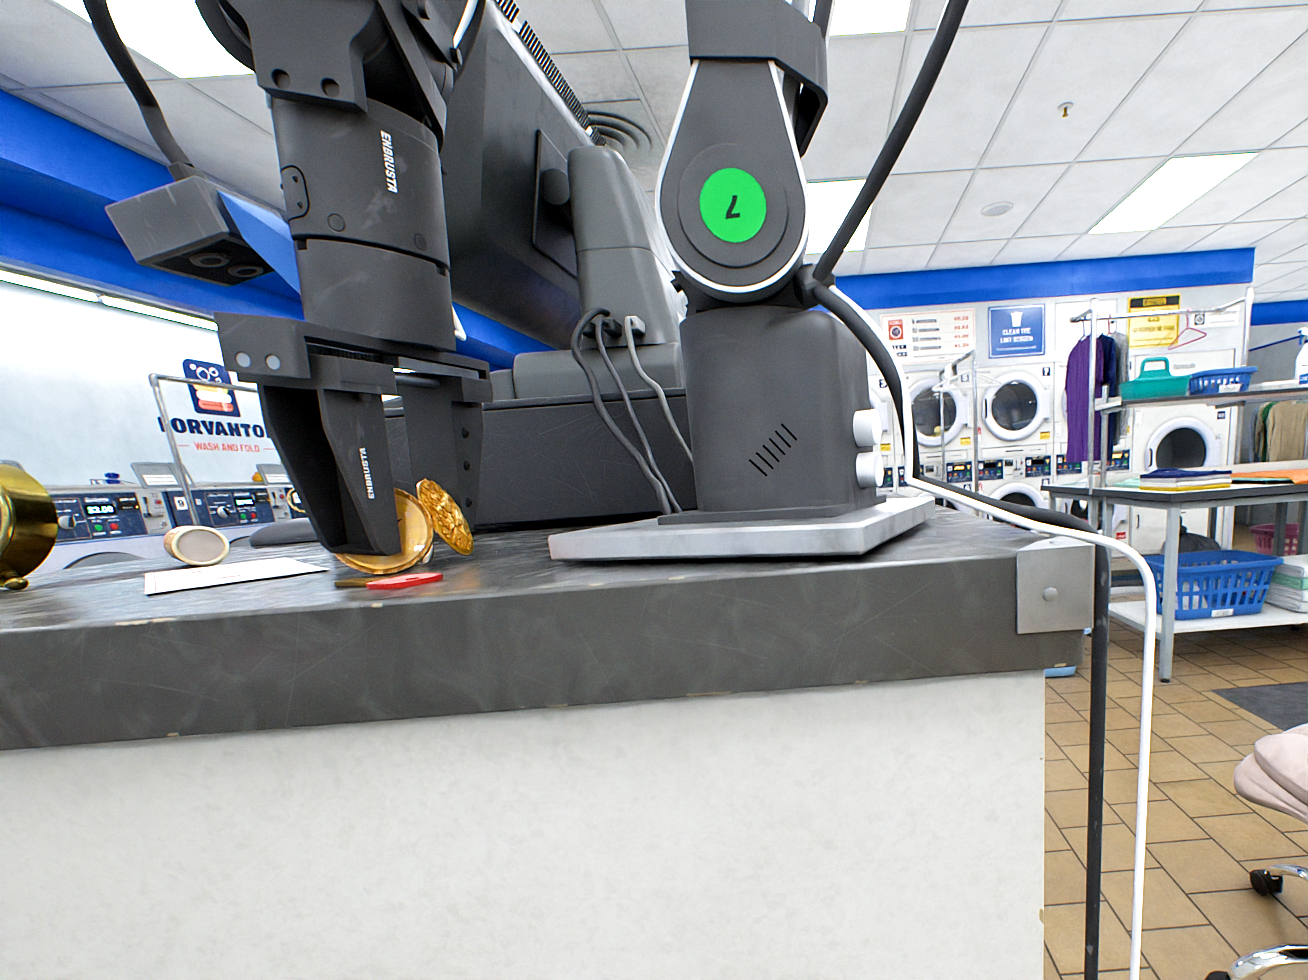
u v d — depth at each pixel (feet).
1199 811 5.928
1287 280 22.227
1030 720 0.765
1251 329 25.809
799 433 0.840
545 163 1.947
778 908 0.814
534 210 1.940
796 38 0.746
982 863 0.808
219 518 10.443
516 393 1.886
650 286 1.916
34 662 0.680
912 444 0.837
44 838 0.762
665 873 0.798
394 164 0.810
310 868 0.782
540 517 1.711
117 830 0.763
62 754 0.739
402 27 0.773
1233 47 8.836
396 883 0.790
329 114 0.761
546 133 1.949
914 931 0.828
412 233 0.844
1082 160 11.921
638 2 7.204
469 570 0.896
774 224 0.766
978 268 18.023
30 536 1.091
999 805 0.790
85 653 0.680
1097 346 10.797
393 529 0.897
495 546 1.284
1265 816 5.773
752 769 0.769
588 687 0.705
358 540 0.900
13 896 0.778
